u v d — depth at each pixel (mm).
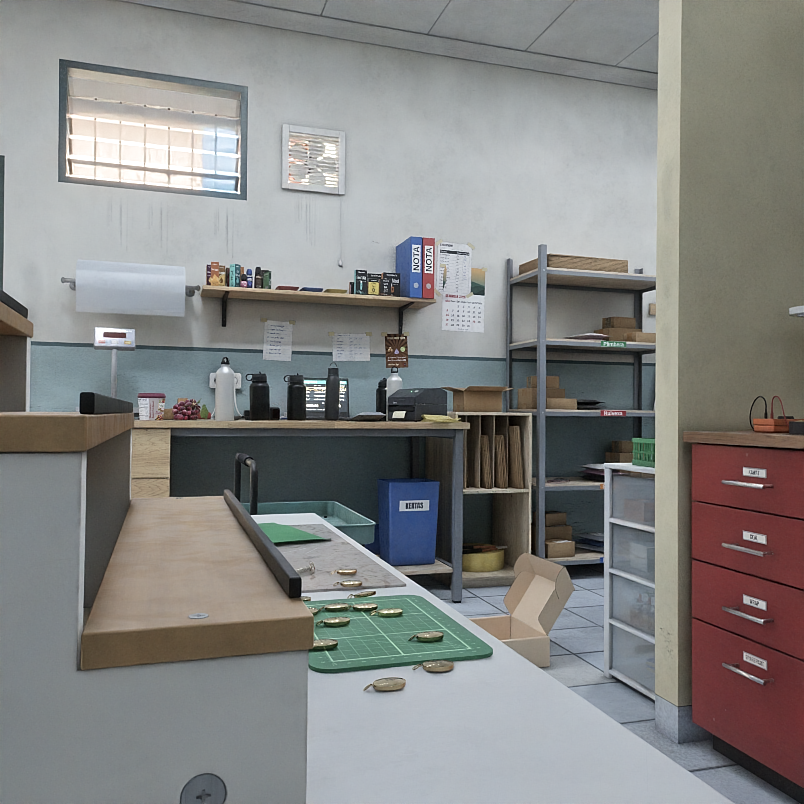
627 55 4469
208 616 265
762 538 1806
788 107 2217
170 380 3860
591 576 4193
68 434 244
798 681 1704
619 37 4259
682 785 352
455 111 4356
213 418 3922
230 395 3274
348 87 4165
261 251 4008
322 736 399
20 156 3666
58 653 244
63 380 3709
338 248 4136
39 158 3691
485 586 3907
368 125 4197
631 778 358
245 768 261
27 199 3672
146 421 3121
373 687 466
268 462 4005
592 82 4632
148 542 413
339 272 4136
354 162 4170
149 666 252
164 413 3483
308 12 4023
